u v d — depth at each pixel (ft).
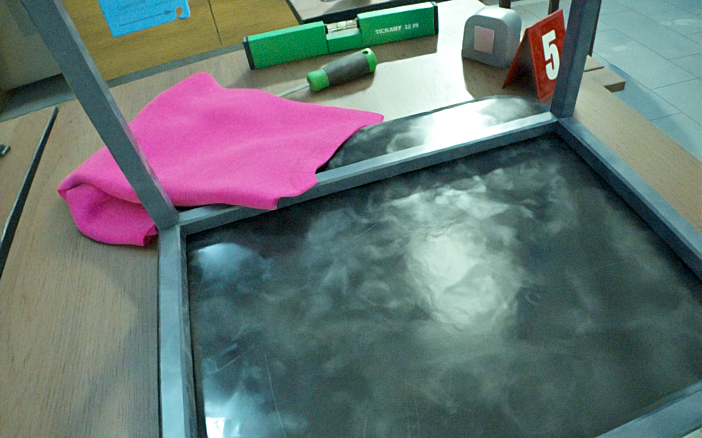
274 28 8.143
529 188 1.367
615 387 0.921
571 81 1.387
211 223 1.393
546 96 1.854
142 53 7.762
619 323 1.022
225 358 1.098
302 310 1.169
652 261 1.126
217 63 2.487
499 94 1.921
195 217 1.372
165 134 1.804
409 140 1.601
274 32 2.282
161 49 7.816
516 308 1.092
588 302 1.073
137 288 1.422
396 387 0.996
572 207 1.292
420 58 2.222
